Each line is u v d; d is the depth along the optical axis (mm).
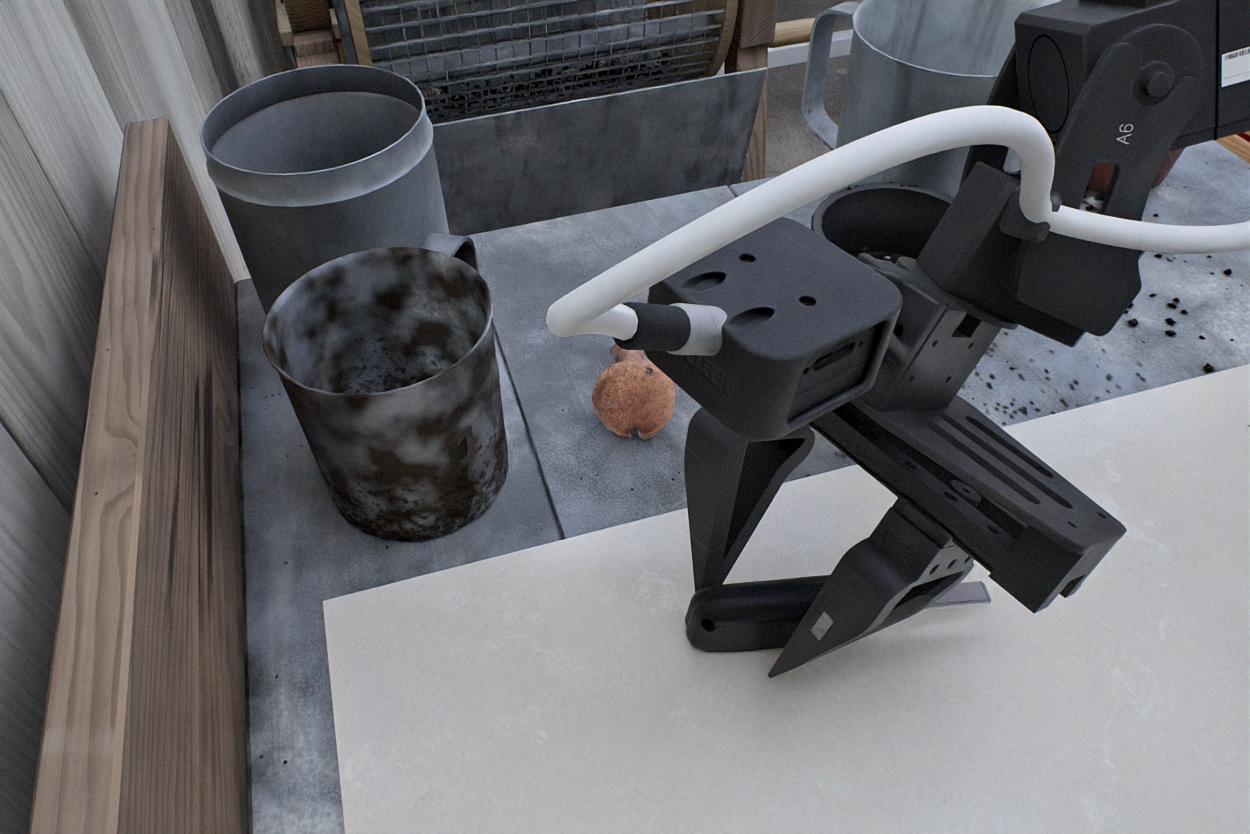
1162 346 451
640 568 370
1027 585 246
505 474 402
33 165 365
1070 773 307
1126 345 453
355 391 411
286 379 328
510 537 384
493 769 315
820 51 520
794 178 155
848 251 460
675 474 405
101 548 263
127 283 350
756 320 202
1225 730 315
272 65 1556
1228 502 382
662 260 160
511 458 415
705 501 324
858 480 397
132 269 356
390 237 408
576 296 165
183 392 354
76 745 223
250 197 384
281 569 377
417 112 436
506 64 922
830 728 321
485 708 330
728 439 306
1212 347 450
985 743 315
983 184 260
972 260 256
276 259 407
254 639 355
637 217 543
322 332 380
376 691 336
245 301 500
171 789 248
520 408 438
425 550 381
